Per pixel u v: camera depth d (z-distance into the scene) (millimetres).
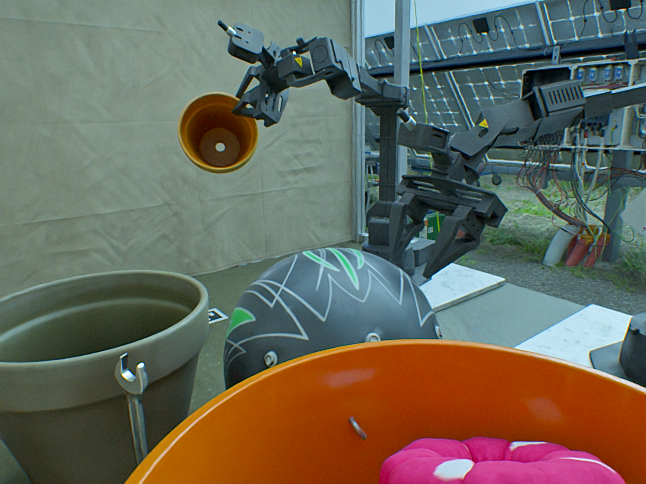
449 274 1150
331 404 267
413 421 281
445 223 528
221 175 1215
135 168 1084
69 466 438
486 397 270
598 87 2976
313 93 1331
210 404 219
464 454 240
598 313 913
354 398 272
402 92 951
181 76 1099
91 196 1034
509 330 882
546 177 3535
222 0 1129
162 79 1079
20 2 893
